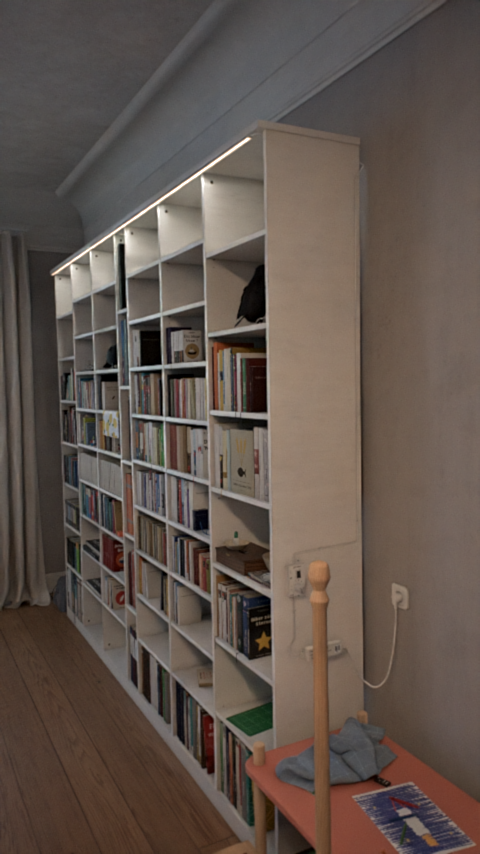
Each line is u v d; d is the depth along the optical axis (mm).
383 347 2439
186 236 3252
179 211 3229
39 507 5778
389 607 2481
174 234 3223
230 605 2733
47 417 5888
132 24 2993
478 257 2034
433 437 2236
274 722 2421
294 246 2351
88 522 4856
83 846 2712
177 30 3047
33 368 5813
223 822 2832
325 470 2459
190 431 3025
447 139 2125
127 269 3649
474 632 2122
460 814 1956
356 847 1826
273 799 2046
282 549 2390
